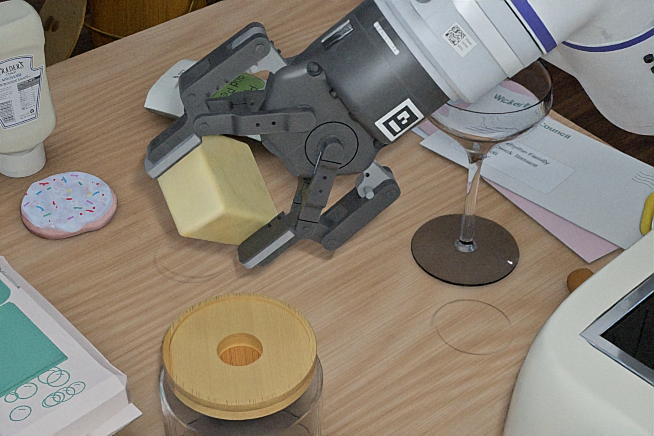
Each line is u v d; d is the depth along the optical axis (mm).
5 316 791
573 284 883
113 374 760
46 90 962
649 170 1007
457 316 874
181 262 915
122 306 877
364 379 825
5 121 953
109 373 760
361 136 682
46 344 772
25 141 972
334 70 644
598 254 925
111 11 2626
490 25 619
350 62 641
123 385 762
